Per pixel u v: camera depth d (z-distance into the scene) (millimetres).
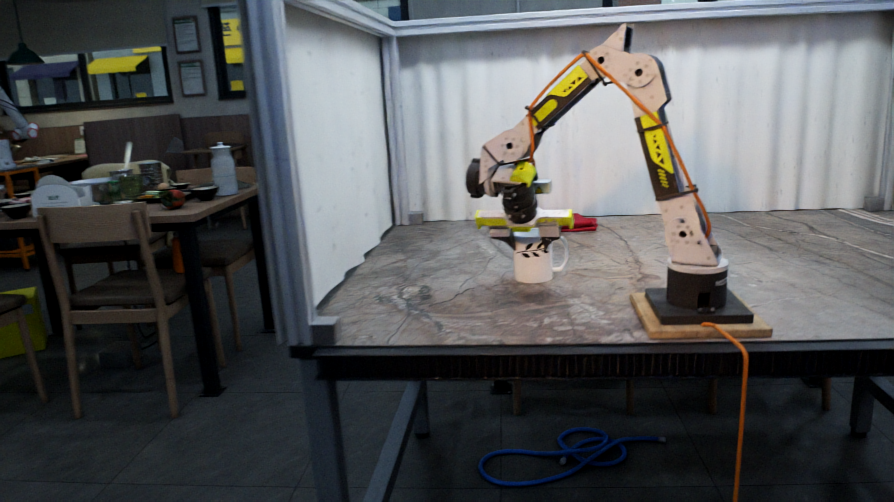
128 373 2667
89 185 2507
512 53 1784
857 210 1752
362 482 1828
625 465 1836
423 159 1889
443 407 2243
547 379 946
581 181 1863
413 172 1904
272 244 993
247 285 3875
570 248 1517
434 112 1856
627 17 1679
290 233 966
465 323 1068
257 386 2486
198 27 5775
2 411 2366
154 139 5524
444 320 1088
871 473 1711
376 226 1657
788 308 1048
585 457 1889
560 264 1387
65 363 2806
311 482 1840
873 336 915
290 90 943
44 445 2107
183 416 2271
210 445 2067
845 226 1578
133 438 2132
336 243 1325
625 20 1681
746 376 874
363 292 1268
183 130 6027
